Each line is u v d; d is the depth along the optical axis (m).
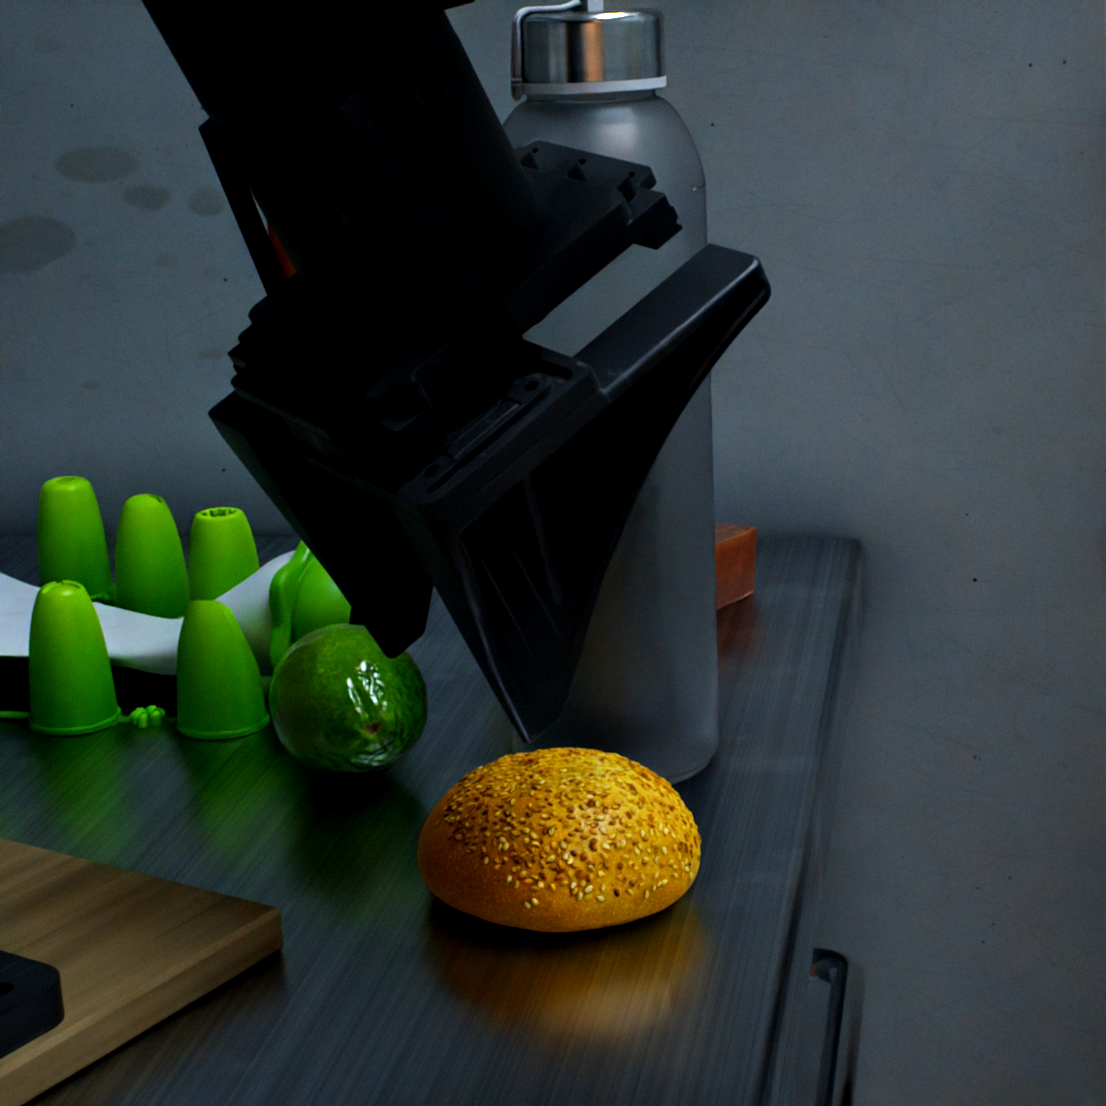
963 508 0.929
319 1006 0.531
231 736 0.720
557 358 0.484
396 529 0.563
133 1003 0.514
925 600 0.943
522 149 0.531
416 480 0.470
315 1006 0.531
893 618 0.947
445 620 0.840
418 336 0.481
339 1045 0.511
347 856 0.621
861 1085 1.011
